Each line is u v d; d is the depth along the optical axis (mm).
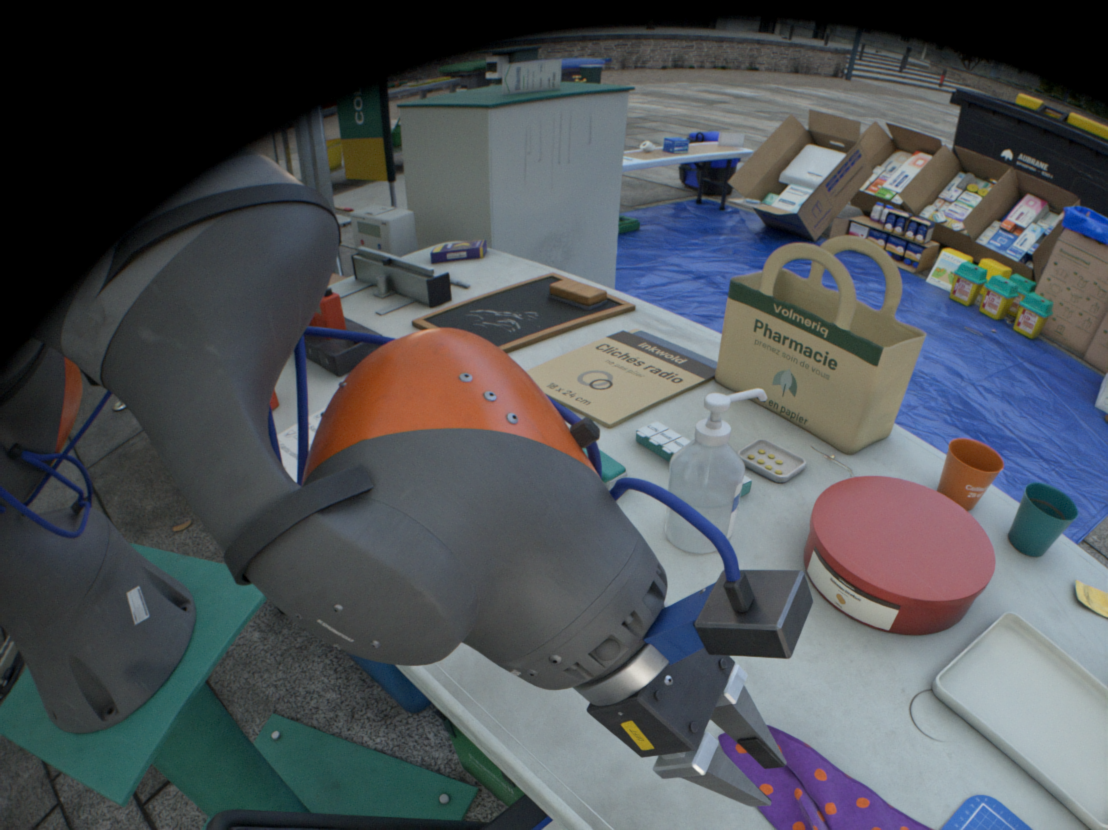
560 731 692
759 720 476
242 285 185
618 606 346
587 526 322
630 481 322
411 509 262
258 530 237
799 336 796
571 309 1018
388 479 257
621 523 344
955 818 695
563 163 1189
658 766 442
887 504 775
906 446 935
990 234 2653
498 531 288
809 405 881
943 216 2733
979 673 771
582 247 1486
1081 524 2025
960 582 737
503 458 276
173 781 886
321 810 1390
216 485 227
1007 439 2172
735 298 803
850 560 729
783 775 694
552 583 323
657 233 2714
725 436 664
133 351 185
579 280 1089
